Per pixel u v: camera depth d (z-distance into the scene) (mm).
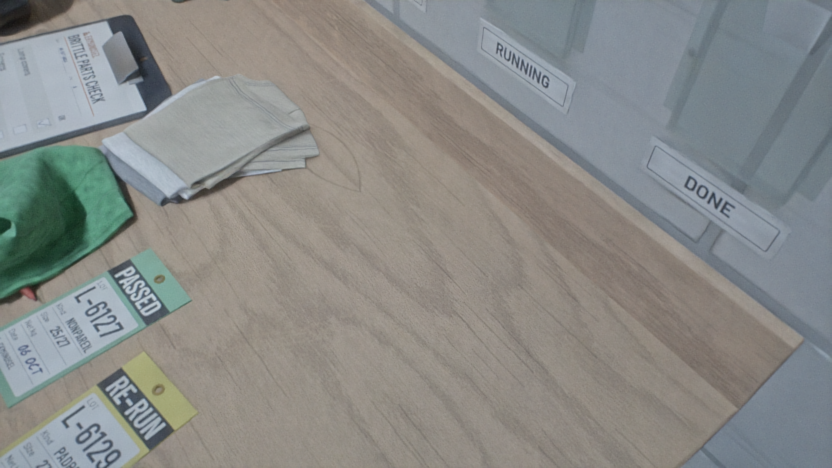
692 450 504
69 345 538
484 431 507
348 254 617
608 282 586
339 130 734
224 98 724
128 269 592
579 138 553
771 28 378
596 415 519
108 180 638
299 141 710
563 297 594
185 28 855
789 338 456
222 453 486
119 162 663
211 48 827
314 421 506
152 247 612
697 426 517
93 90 755
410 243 629
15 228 535
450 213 657
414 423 508
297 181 678
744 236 459
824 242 414
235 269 599
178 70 794
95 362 531
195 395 516
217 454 486
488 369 542
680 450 503
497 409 519
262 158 680
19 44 808
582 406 524
